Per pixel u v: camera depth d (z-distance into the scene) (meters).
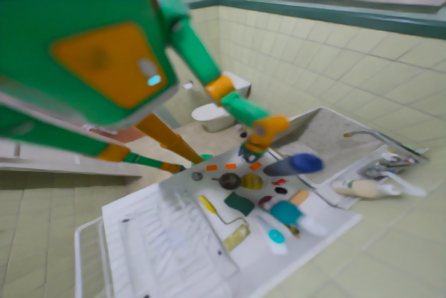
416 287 0.143
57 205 0.702
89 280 0.612
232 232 0.315
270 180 0.400
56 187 0.756
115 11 0.114
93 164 0.863
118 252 0.316
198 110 1.245
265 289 0.217
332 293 0.174
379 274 0.169
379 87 0.419
